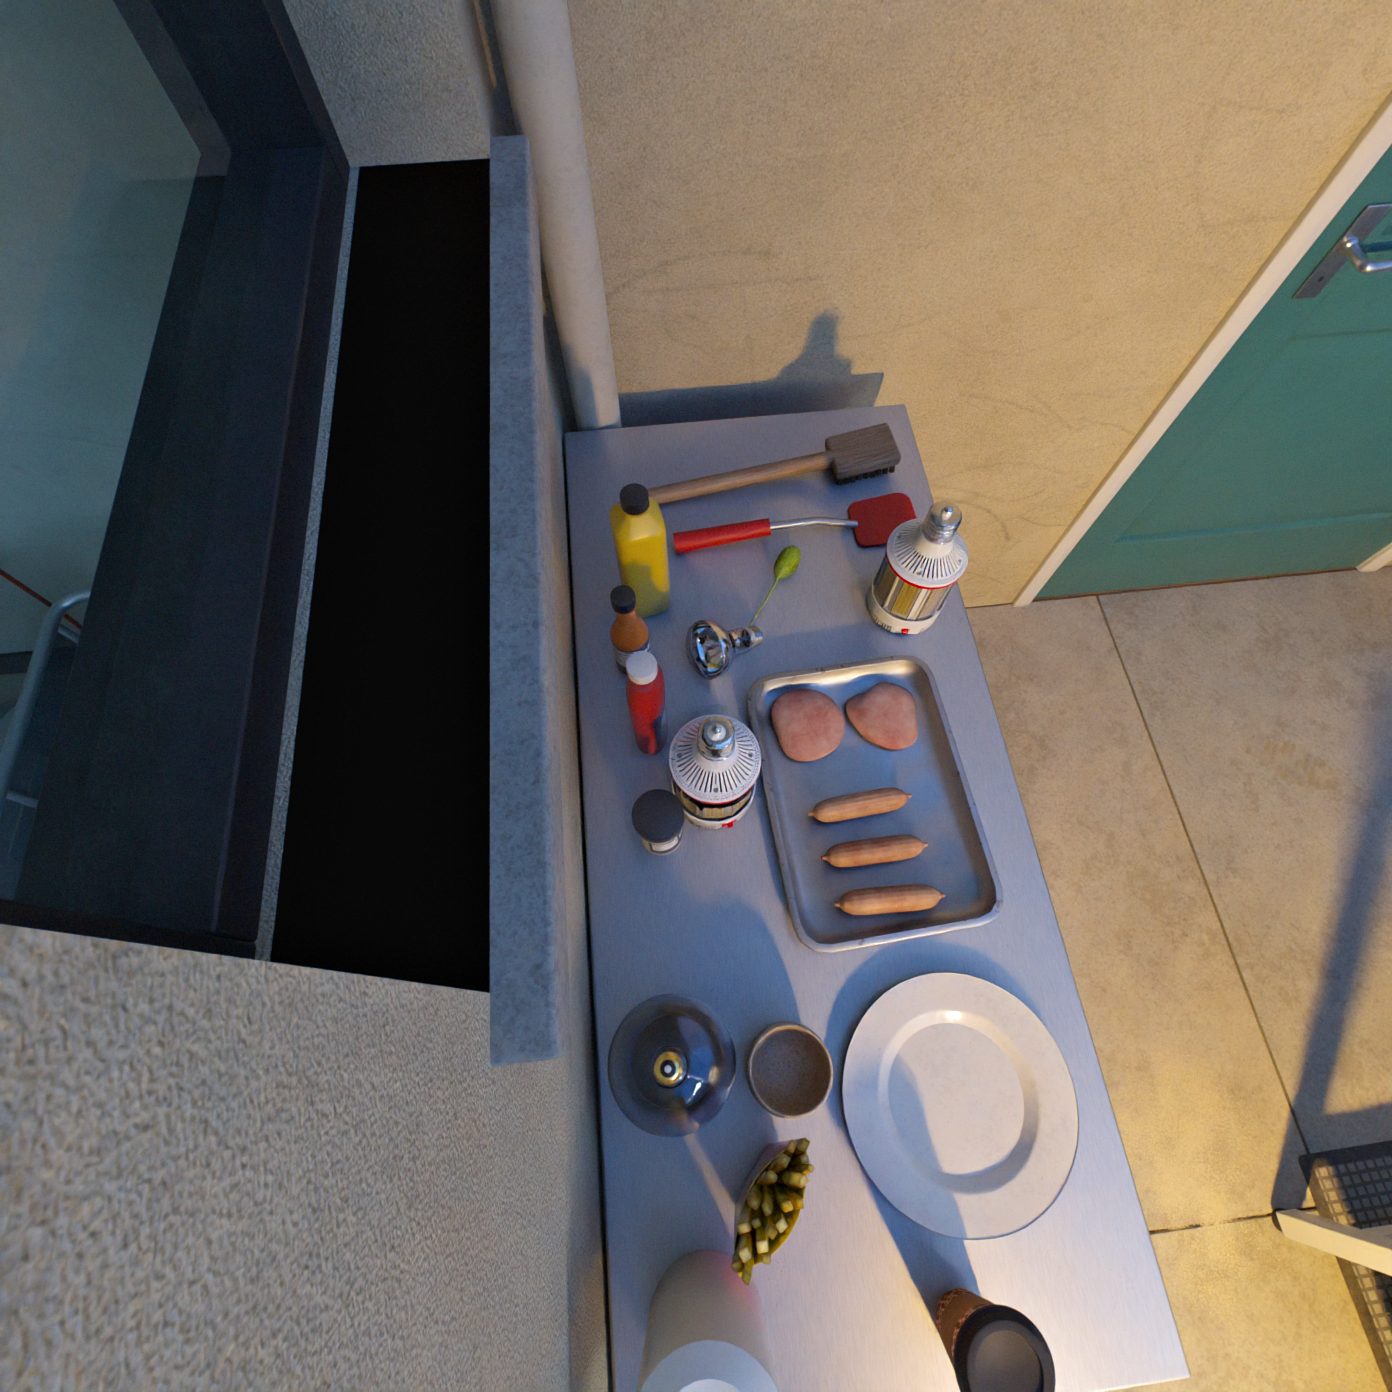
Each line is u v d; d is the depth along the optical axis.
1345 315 1.249
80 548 1.558
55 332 1.115
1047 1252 0.729
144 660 0.465
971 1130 0.766
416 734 0.495
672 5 0.764
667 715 0.911
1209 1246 1.462
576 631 1.006
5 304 1.068
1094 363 1.280
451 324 0.648
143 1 0.573
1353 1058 1.598
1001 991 0.809
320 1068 0.232
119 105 0.869
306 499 0.562
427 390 0.617
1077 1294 0.716
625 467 1.118
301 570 0.543
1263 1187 1.502
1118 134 0.933
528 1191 0.473
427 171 0.733
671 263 1.023
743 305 1.096
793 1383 0.688
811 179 0.941
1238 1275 1.444
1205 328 1.237
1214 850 1.777
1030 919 0.856
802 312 1.119
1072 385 1.322
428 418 0.605
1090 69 0.862
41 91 0.848
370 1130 0.262
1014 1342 0.609
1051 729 1.901
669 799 0.808
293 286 0.601
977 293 1.124
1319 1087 1.575
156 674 0.462
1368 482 1.722
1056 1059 0.782
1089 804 1.822
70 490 1.407
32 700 1.338
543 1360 0.467
